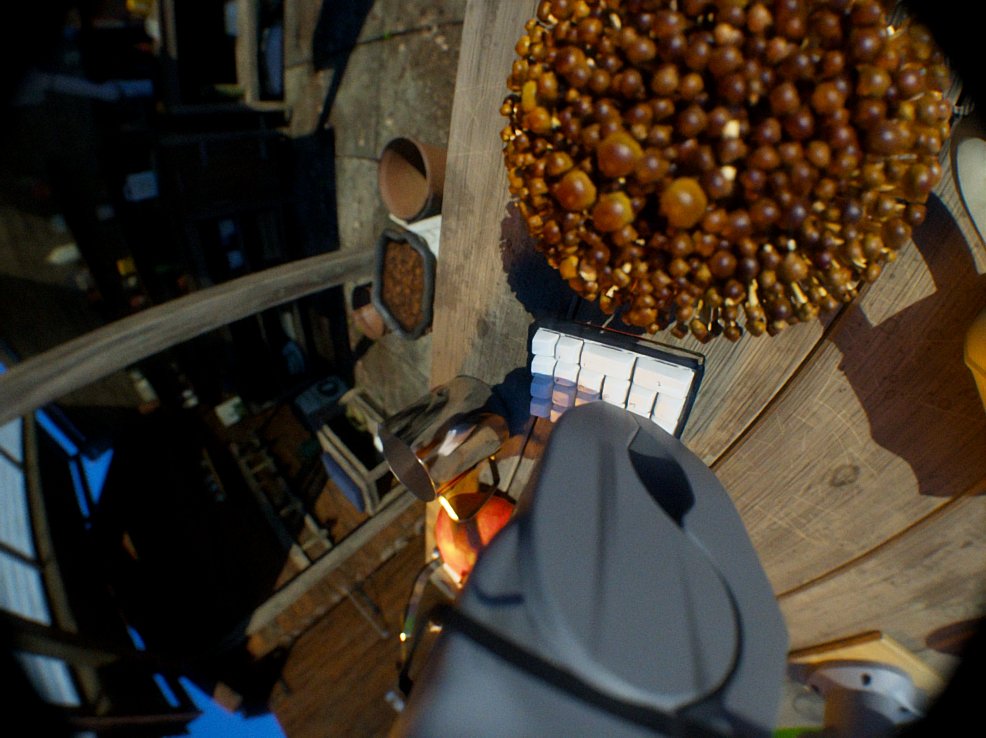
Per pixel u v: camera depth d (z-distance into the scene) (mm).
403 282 862
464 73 190
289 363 2870
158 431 2283
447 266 292
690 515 68
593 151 74
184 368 2266
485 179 225
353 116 1307
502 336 287
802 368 145
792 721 231
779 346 148
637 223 77
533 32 72
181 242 1521
